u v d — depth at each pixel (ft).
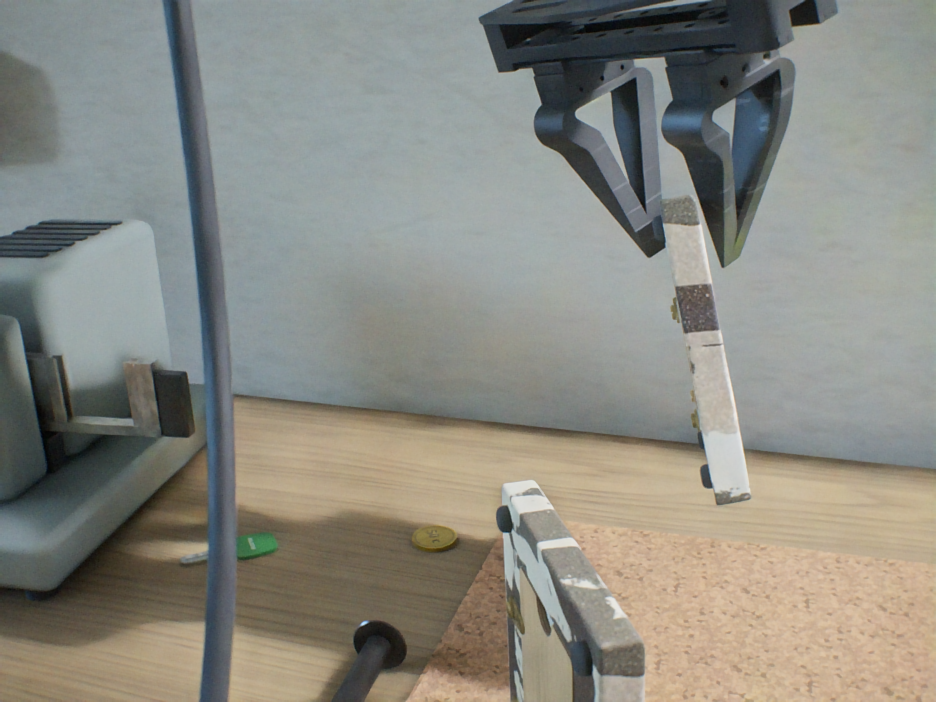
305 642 1.524
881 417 2.030
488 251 2.196
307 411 2.361
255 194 2.344
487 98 2.084
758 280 2.022
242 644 1.525
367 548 1.774
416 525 1.843
